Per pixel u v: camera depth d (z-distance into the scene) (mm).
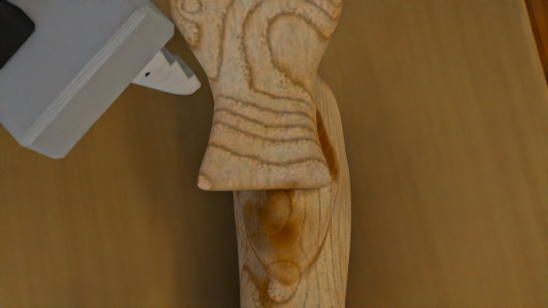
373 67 554
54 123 282
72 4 282
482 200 536
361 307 529
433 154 542
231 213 543
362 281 531
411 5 560
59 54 281
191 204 546
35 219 550
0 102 284
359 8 562
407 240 534
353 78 554
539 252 528
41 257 545
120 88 290
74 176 553
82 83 280
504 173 538
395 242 534
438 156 542
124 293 539
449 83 550
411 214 537
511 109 545
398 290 529
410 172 541
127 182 551
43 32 283
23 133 280
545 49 1455
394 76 553
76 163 555
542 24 1463
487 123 544
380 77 553
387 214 538
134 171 552
